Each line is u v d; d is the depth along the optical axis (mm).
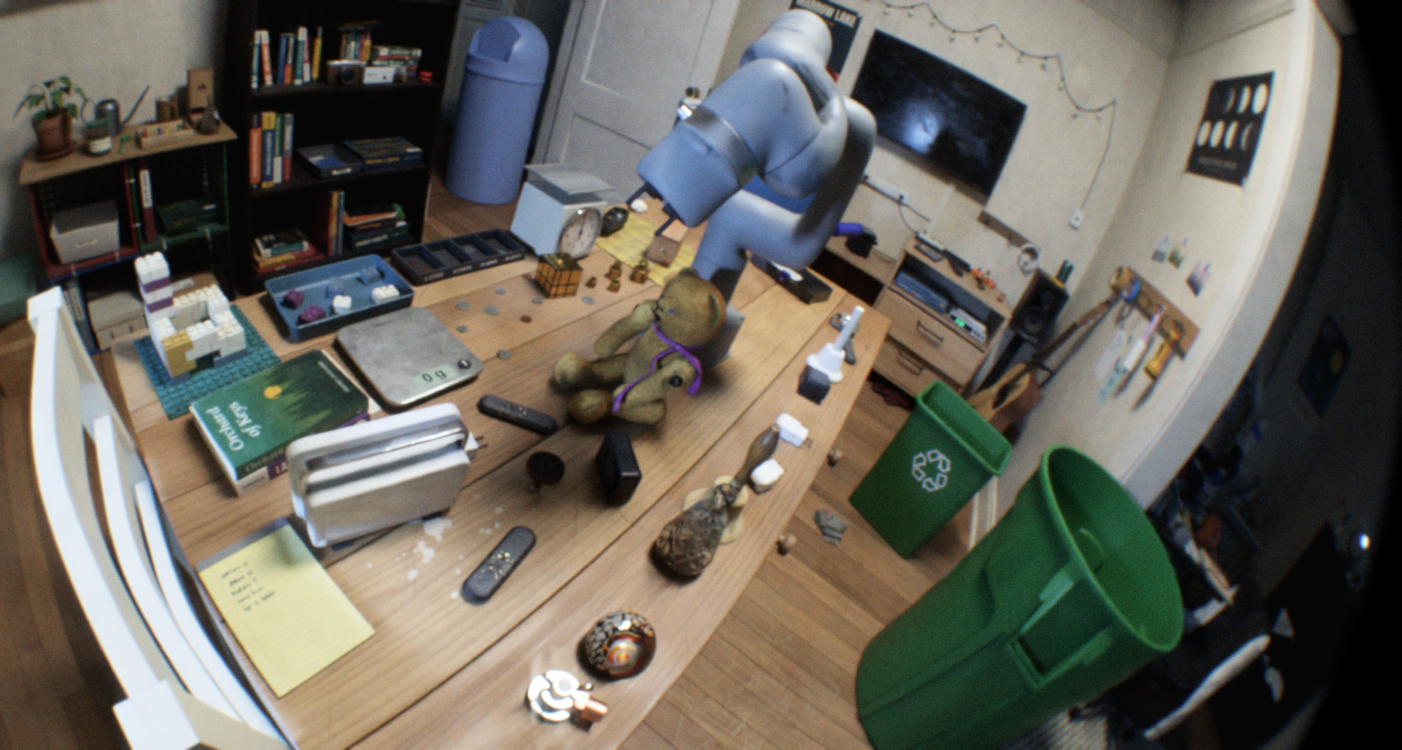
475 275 921
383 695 356
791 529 1548
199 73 1368
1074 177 1691
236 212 1722
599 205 1004
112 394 1300
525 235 1036
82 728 578
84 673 677
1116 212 1538
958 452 1312
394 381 639
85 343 1357
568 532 542
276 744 273
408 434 432
